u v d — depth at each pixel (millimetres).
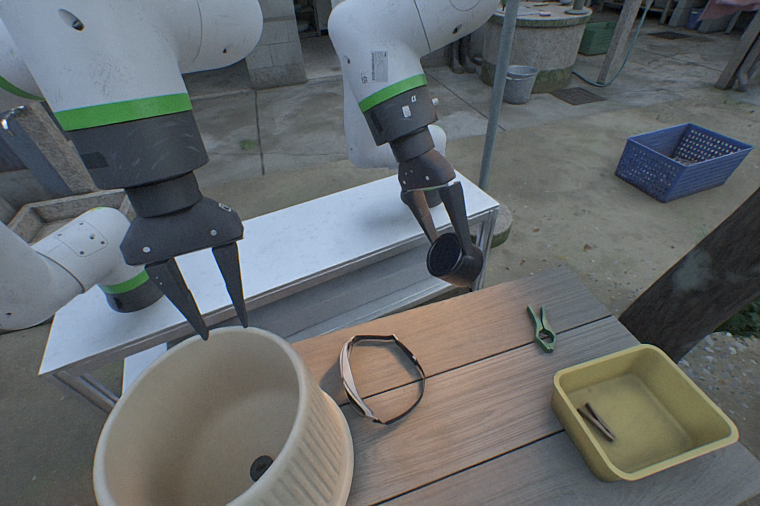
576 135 2567
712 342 1284
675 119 2715
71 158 1822
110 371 1284
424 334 724
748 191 1978
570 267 1592
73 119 272
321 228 1127
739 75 2993
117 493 342
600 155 2338
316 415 402
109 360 843
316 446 397
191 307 395
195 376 485
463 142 2537
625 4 2934
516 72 3073
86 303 927
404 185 569
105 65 262
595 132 2594
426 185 517
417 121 474
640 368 622
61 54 252
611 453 546
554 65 3075
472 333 722
